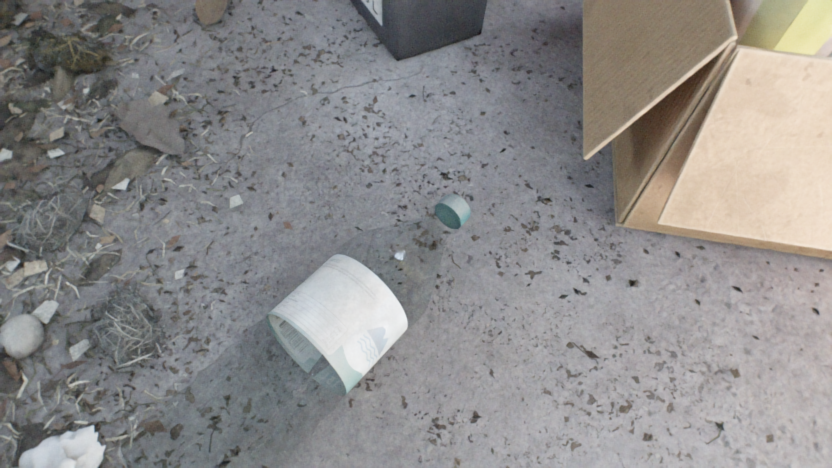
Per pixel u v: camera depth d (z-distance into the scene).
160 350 0.471
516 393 0.471
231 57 0.664
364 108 0.635
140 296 0.495
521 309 0.513
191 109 0.616
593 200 0.586
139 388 0.453
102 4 0.684
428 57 0.687
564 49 0.712
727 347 0.507
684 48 0.423
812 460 0.458
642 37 0.481
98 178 0.549
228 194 0.559
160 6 0.704
